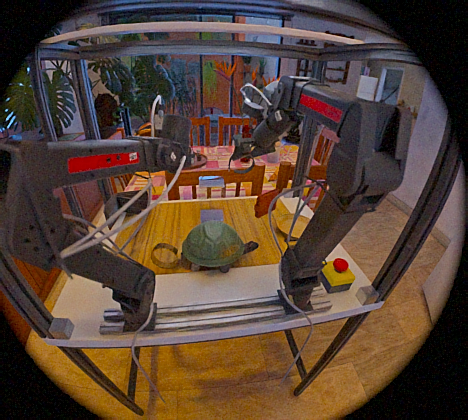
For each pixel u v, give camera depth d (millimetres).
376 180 246
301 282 485
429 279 1439
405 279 1646
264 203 822
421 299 1457
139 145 328
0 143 172
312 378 840
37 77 389
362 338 1255
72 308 492
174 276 596
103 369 1087
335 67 3251
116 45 593
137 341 447
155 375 1089
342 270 526
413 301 1453
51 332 404
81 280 568
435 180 353
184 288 563
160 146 374
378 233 2192
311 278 479
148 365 1133
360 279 586
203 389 1040
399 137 236
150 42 605
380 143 262
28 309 355
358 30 2944
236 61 4465
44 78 1605
